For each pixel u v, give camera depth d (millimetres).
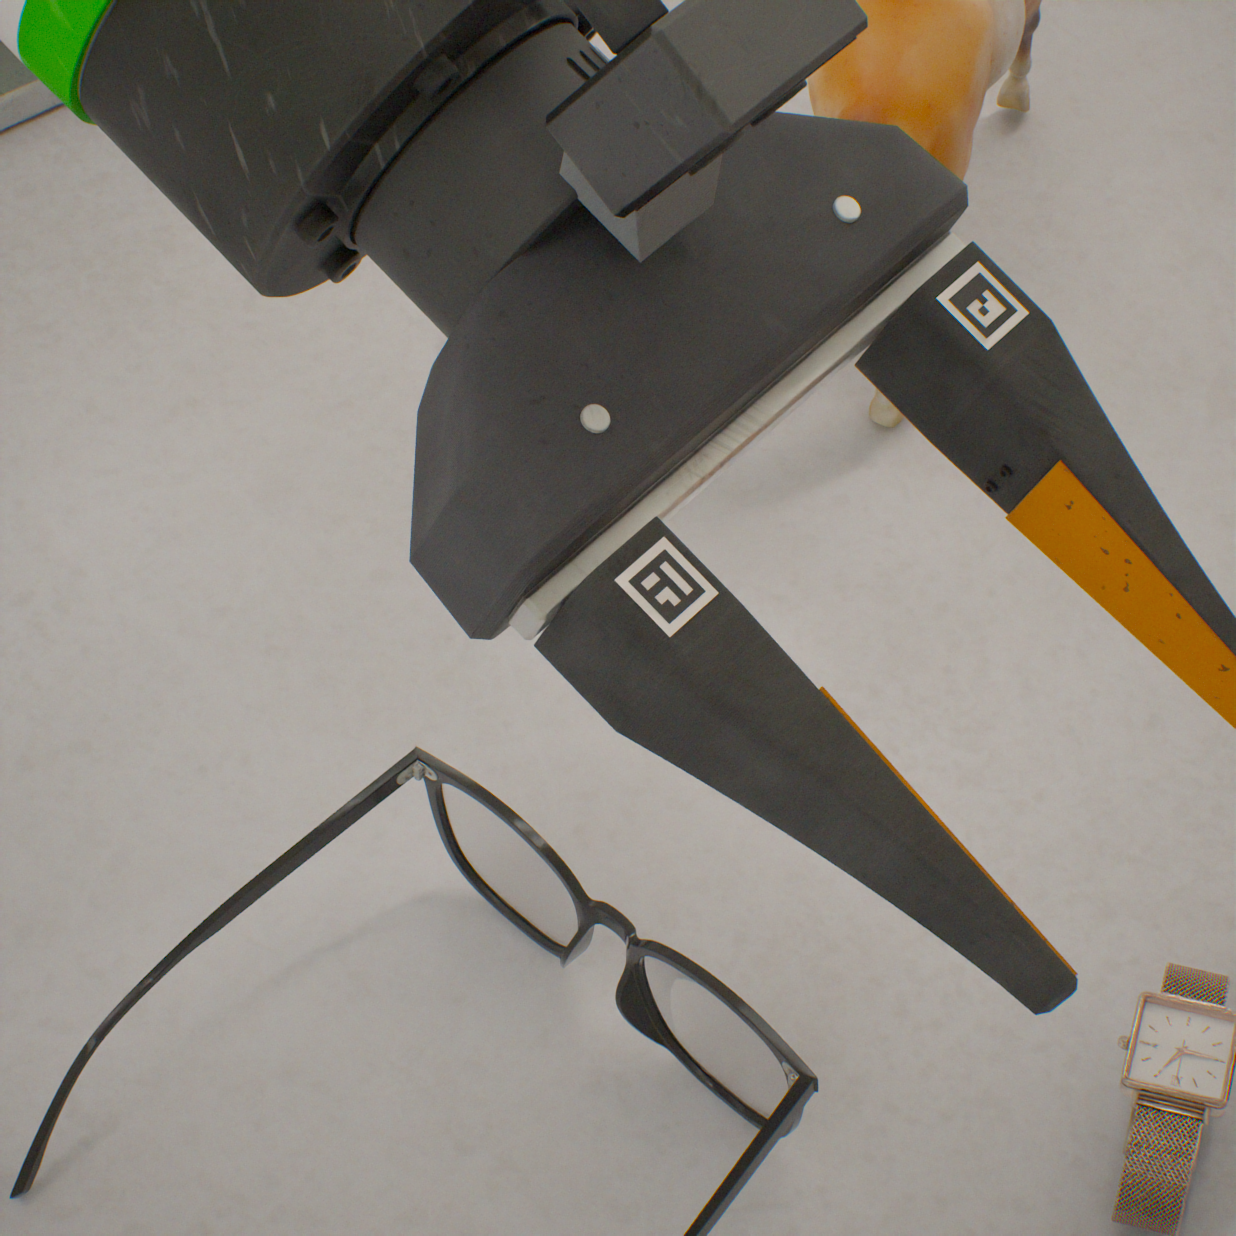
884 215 689
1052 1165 884
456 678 991
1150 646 698
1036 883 944
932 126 983
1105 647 1000
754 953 928
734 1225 872
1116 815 959
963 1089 899
